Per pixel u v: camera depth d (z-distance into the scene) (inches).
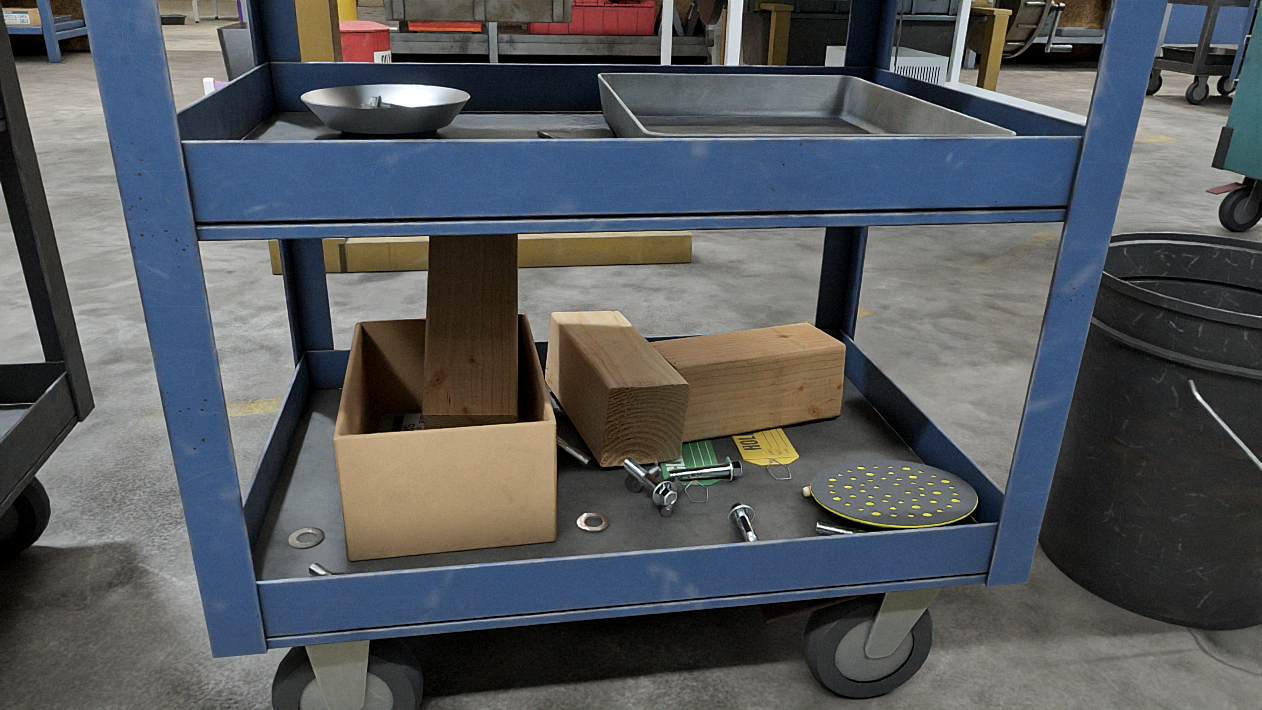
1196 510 36.35
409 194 22.68
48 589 38.94
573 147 22.90
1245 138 93.06
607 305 72.39
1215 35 273.53
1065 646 37.26
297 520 32.75
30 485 39.81
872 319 71.14
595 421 36.31
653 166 23.43
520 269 80.12
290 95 37.26
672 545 31.92
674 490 33.25
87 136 130.26
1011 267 84.24
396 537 30.54
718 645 36.80
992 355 65.02
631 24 221.21
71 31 214.48
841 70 40.64
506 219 23.44
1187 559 37.27
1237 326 33.15
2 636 36.24
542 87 38.79
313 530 32.10
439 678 34.74
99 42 20.10
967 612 39.07
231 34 126.74
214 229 22.24
